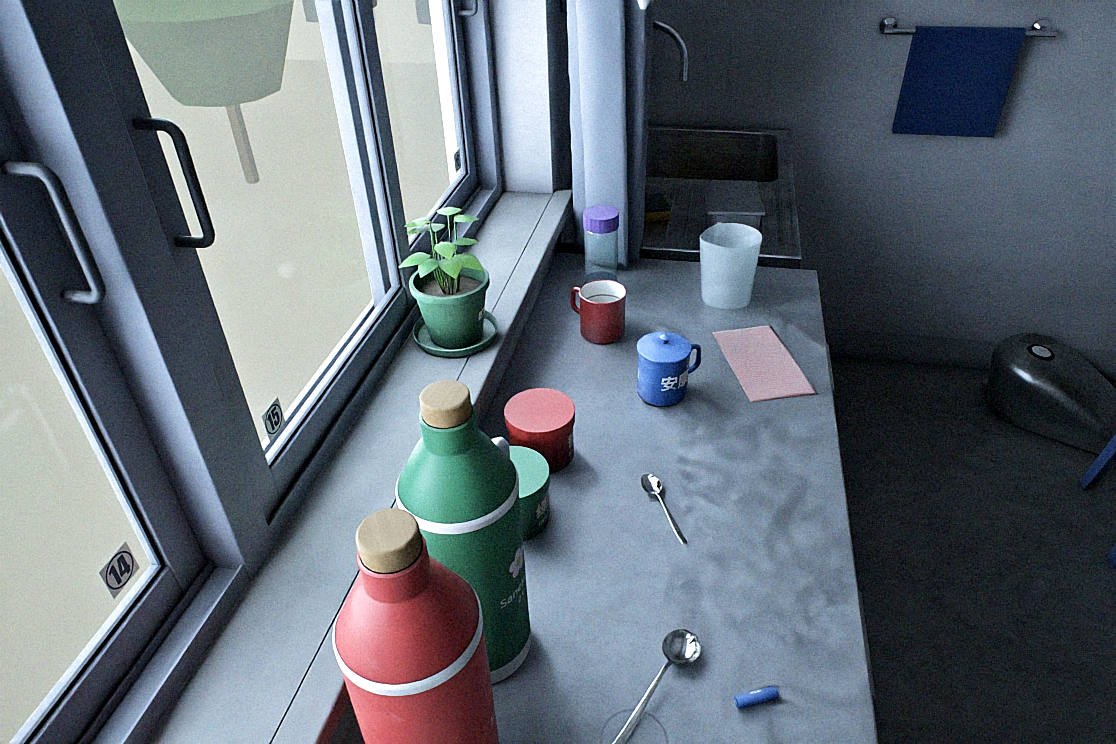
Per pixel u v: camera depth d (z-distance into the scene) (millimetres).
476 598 677
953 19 2194
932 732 1727
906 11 2205
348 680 638
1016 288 2612
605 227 1532
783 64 2348
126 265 654
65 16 570
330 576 894
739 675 912
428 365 1229
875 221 2573
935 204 2503
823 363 1411
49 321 642
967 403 2654
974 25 2192
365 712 651
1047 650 1884
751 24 2302
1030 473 2374
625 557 1060
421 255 1187
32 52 554
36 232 618
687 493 1155
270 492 933
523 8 1544
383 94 1136
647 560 1054
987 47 2145
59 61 569
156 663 787
